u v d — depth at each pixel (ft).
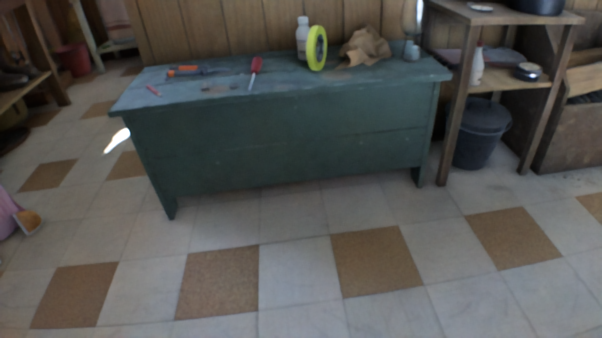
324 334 2.591
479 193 3.808
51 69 6.132
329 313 2.735
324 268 3.099
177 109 2.931
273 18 3.557
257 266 3.155
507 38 3.896
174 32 3.487
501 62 3.534
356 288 2.912
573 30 2.896
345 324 2.649
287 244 3.355
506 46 3.961
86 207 3.960
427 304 2.745
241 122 3.101
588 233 3.203
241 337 2.597
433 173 4.151
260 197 3.971
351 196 3.886
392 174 4.179
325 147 3.406
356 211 3.682
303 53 3.384
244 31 3.599
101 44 8.894
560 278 2.821
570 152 3.830
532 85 3.245
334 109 3.151
